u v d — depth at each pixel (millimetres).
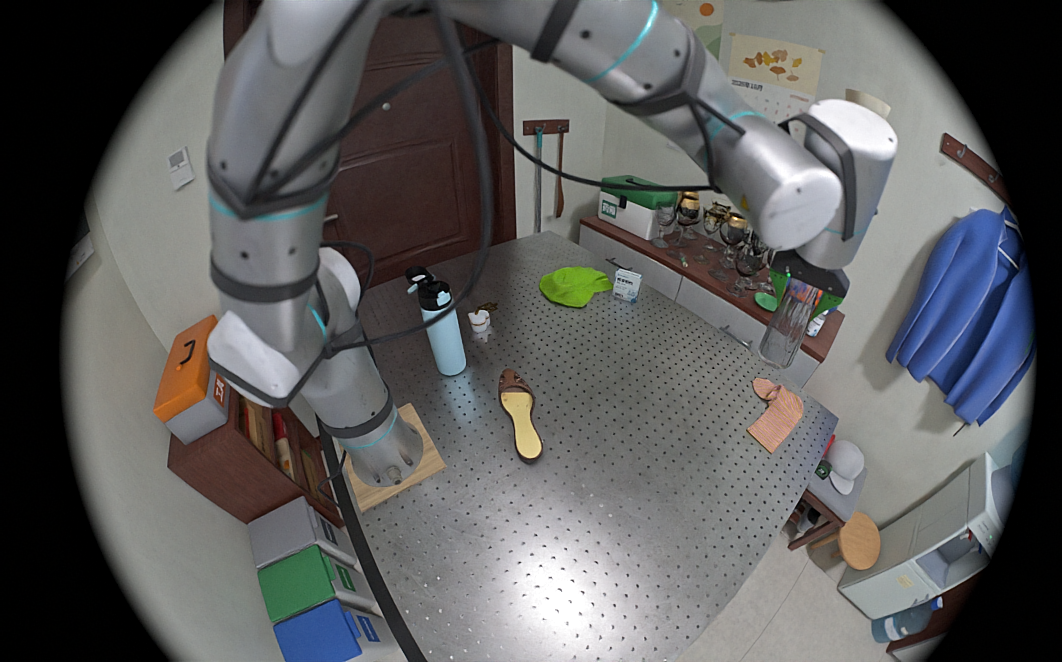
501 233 1539
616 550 494
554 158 1445
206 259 746
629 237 1256
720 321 1039
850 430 1064
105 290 395
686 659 864
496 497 564
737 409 711
